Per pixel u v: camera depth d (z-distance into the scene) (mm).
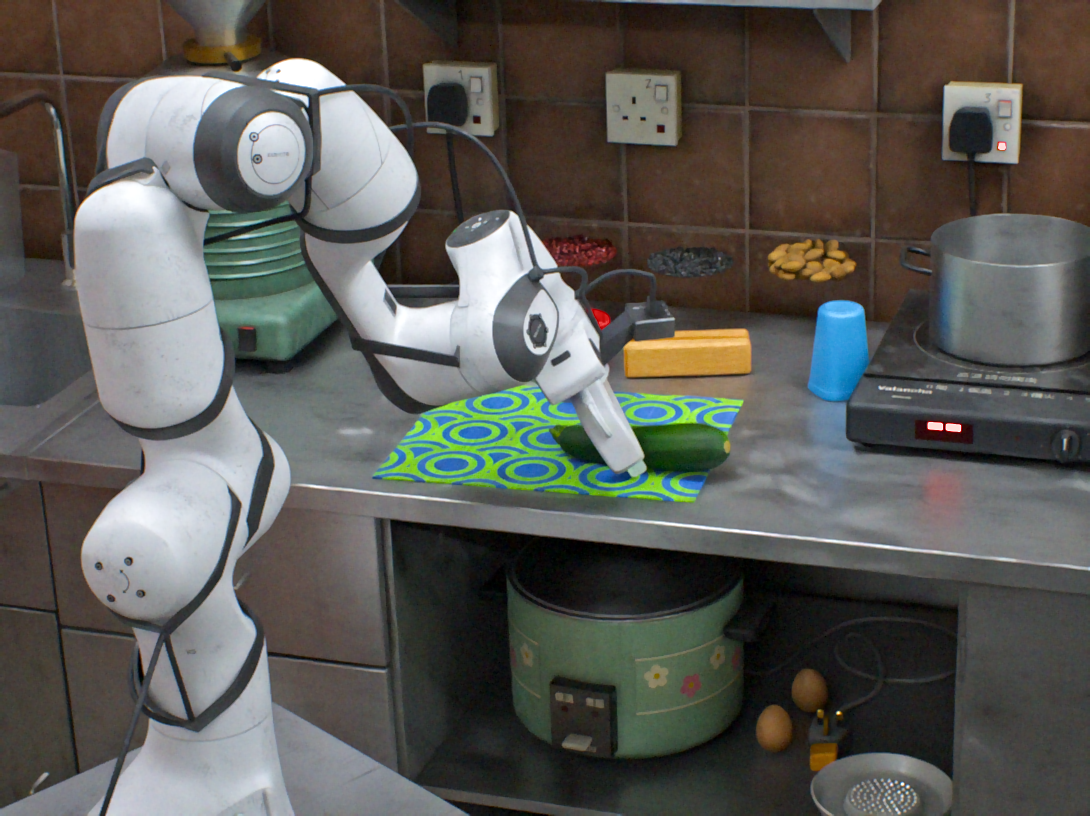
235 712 2021
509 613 2605
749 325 2786
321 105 1962
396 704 2506
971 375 2438
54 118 2928
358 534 2417
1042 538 2206
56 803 2201
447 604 2613
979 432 2360
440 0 2754
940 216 2711
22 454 2498
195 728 2000
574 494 2343
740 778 2536
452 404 2578
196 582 1915
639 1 2499
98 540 1894
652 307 2300
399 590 2465
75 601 2573
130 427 1947
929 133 2678
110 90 3009
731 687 2587
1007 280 2418
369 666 2484
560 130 2826
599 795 2515
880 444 2426
